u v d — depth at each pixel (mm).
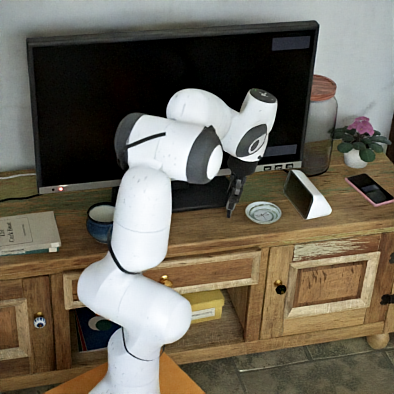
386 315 2558
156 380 1850
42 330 2250
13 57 2264
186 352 2430
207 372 2551
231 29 2112
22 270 2095
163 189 1605
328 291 2438
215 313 2532
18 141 2406
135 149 1645
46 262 2100
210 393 2483
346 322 2529
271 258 2311
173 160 1623
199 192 2348
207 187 2370
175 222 2255
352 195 2398
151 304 1679
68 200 2317
